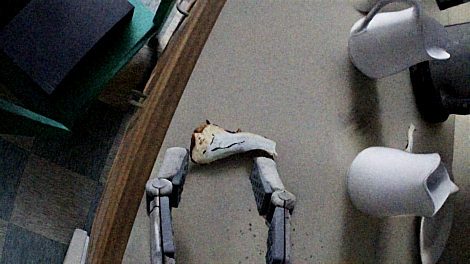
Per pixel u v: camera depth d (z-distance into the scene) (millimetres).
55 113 704
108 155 915
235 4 193
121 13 743
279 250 81
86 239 750
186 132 166
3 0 131
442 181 188
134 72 991
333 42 250
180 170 119
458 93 297
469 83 277
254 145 186
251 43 197
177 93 165
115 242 135
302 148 215
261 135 195
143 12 878
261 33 203
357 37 232
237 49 191
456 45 283
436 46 209
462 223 374
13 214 690
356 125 257
